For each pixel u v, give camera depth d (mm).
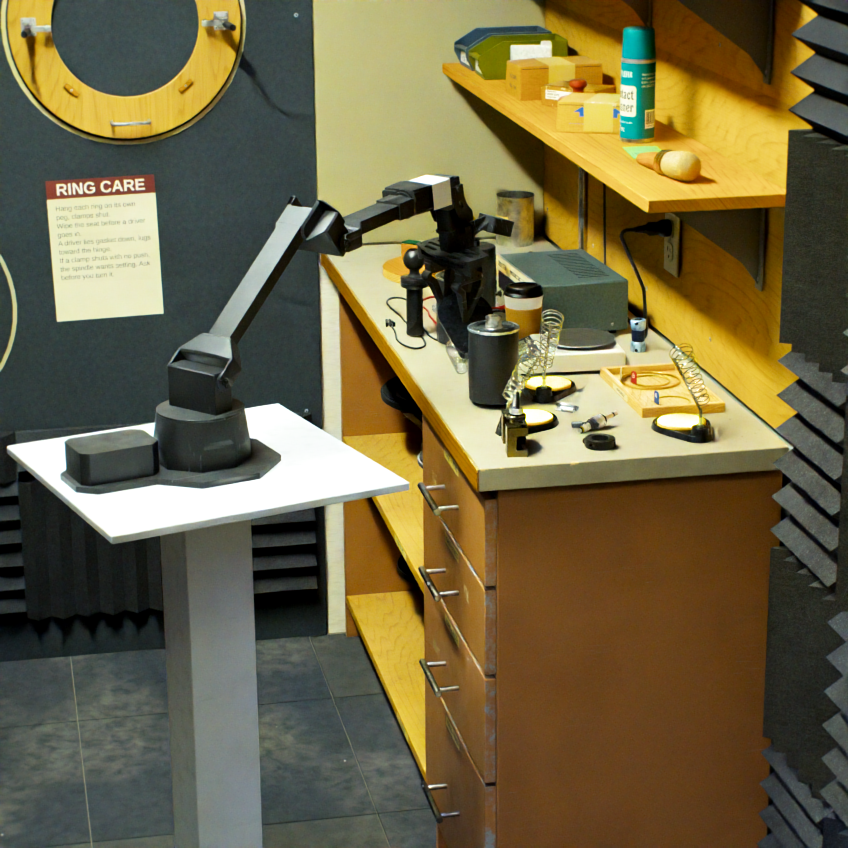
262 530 4510
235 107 4254
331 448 3119
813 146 2891
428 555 3518
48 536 4424
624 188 3099
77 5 4138
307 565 4531
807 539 3035
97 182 4246
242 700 3135
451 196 3379
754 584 3183
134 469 2966
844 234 2782
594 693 3186
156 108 4208
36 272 4276
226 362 3003
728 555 3161
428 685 3598
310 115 4288
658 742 3231
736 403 3315
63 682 4400
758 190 3048
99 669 4460
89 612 4468
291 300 4393
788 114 3038
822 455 2931
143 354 4367
